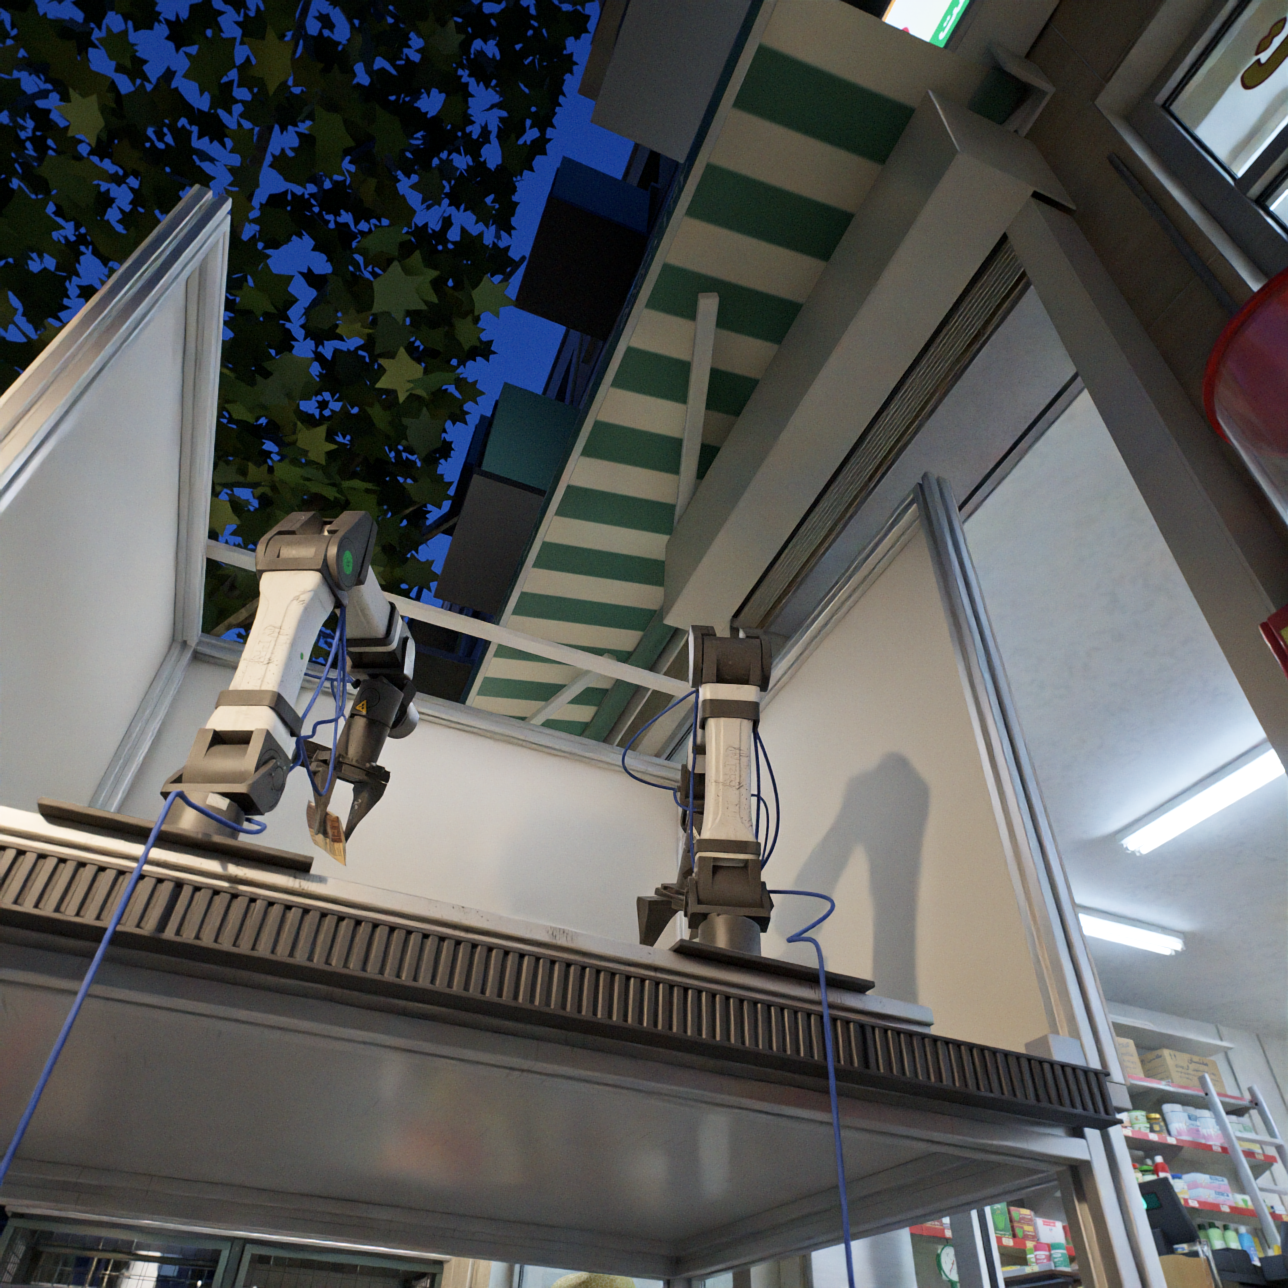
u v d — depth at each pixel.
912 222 1.610
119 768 1.648
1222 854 4.489
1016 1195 0.929
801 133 1.886
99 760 1.565
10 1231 2.937
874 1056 0.754
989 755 1.140
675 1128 0.980
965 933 1.144
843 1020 0.763
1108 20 1.651
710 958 0.798
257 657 0.885
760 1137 0.991
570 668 3.250
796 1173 1.105
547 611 2.979
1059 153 1.680
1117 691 3.605
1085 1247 0.800
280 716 0.866
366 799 1.131
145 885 0.619
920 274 1.673
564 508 2.625
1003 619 3.332
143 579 1.495
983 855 1.154
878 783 1.427
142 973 0.621
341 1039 0.671
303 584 0.939
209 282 1.259
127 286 1.025
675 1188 1.197
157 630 1.686
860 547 2.148
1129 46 1.565
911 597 1.495
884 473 1.999
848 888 1.421
